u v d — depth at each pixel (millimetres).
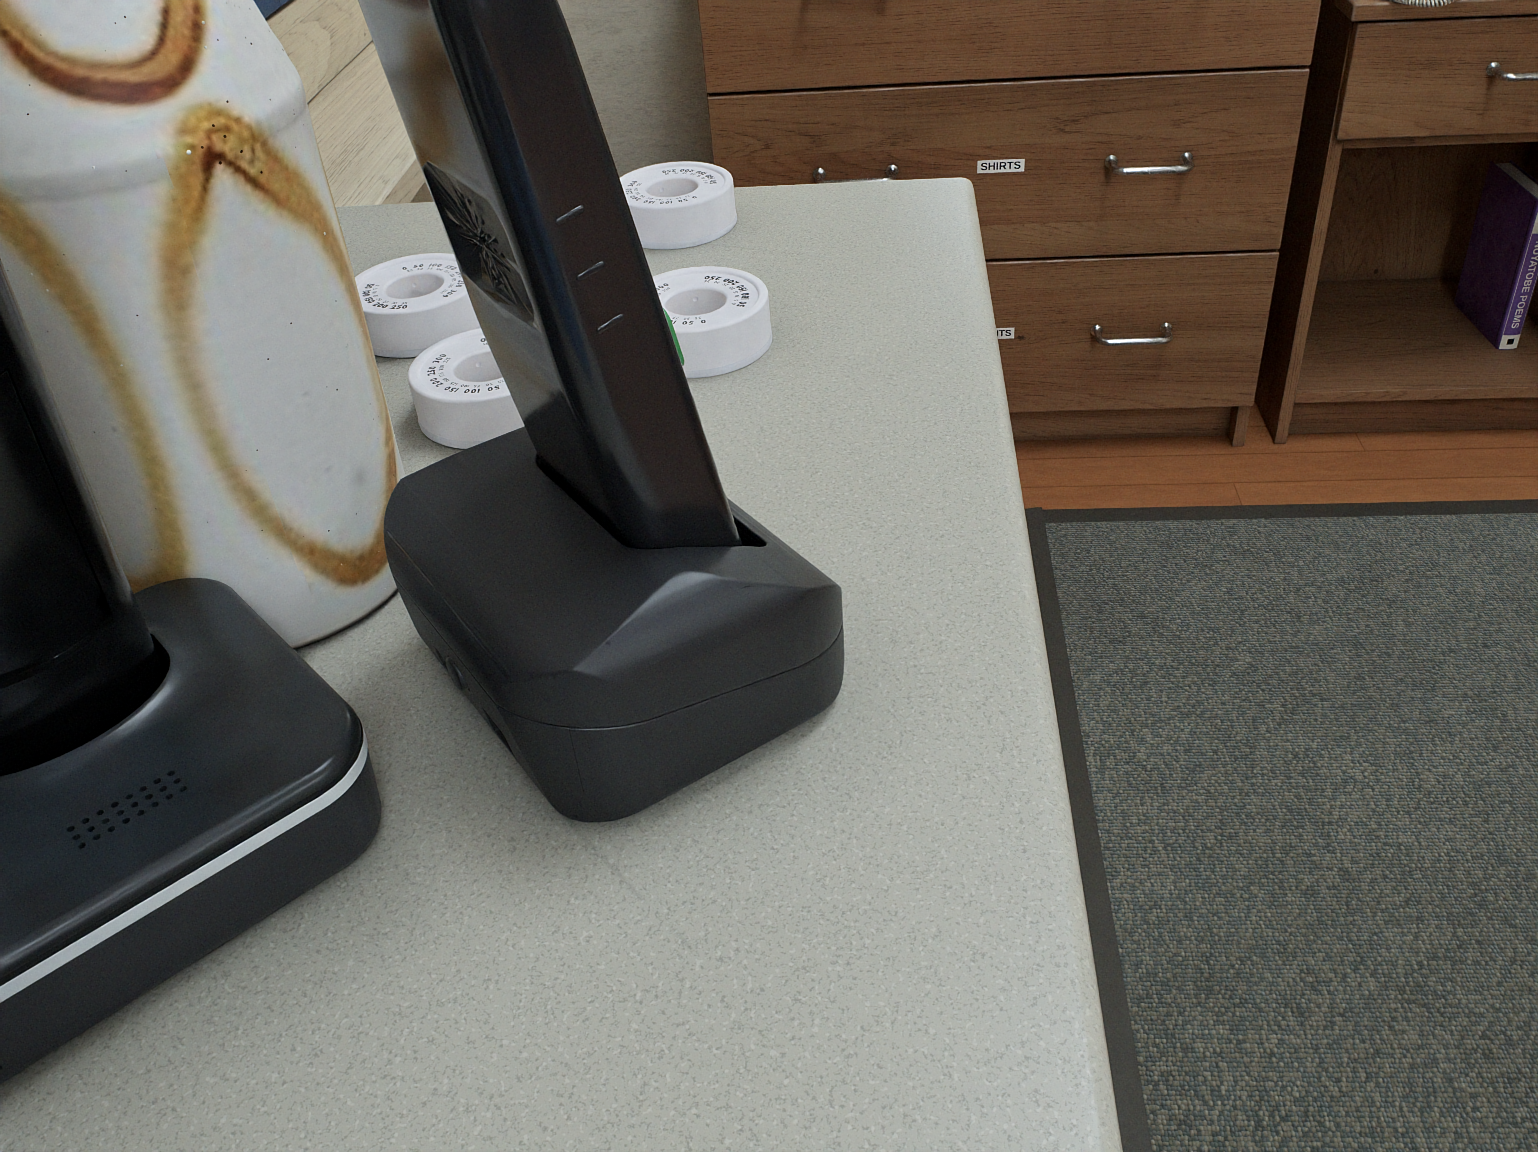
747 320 415
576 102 210
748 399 406
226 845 238
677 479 260
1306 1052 1189
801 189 538
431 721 301
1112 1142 212
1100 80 1650
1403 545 1760
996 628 313
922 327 435
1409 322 2070
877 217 510
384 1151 218
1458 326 2049
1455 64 1613
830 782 277
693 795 277
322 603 320
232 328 276
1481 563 1719
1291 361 1896
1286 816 1408
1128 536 1819
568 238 220
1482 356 1972
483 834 272
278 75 273
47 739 255
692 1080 225
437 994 242
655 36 2091
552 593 260
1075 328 1861
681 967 243
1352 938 1281
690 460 259
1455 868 1337
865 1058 226
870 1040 228
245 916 250
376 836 274
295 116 277
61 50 241
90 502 239
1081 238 1779
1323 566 1737
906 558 337
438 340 443
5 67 241
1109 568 1766
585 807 267
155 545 300
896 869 258
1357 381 1940
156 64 248
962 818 267
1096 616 1690
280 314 282
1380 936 1280
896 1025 230
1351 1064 1176
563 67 206
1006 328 1868
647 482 256
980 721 288
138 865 232
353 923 256
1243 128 1675
